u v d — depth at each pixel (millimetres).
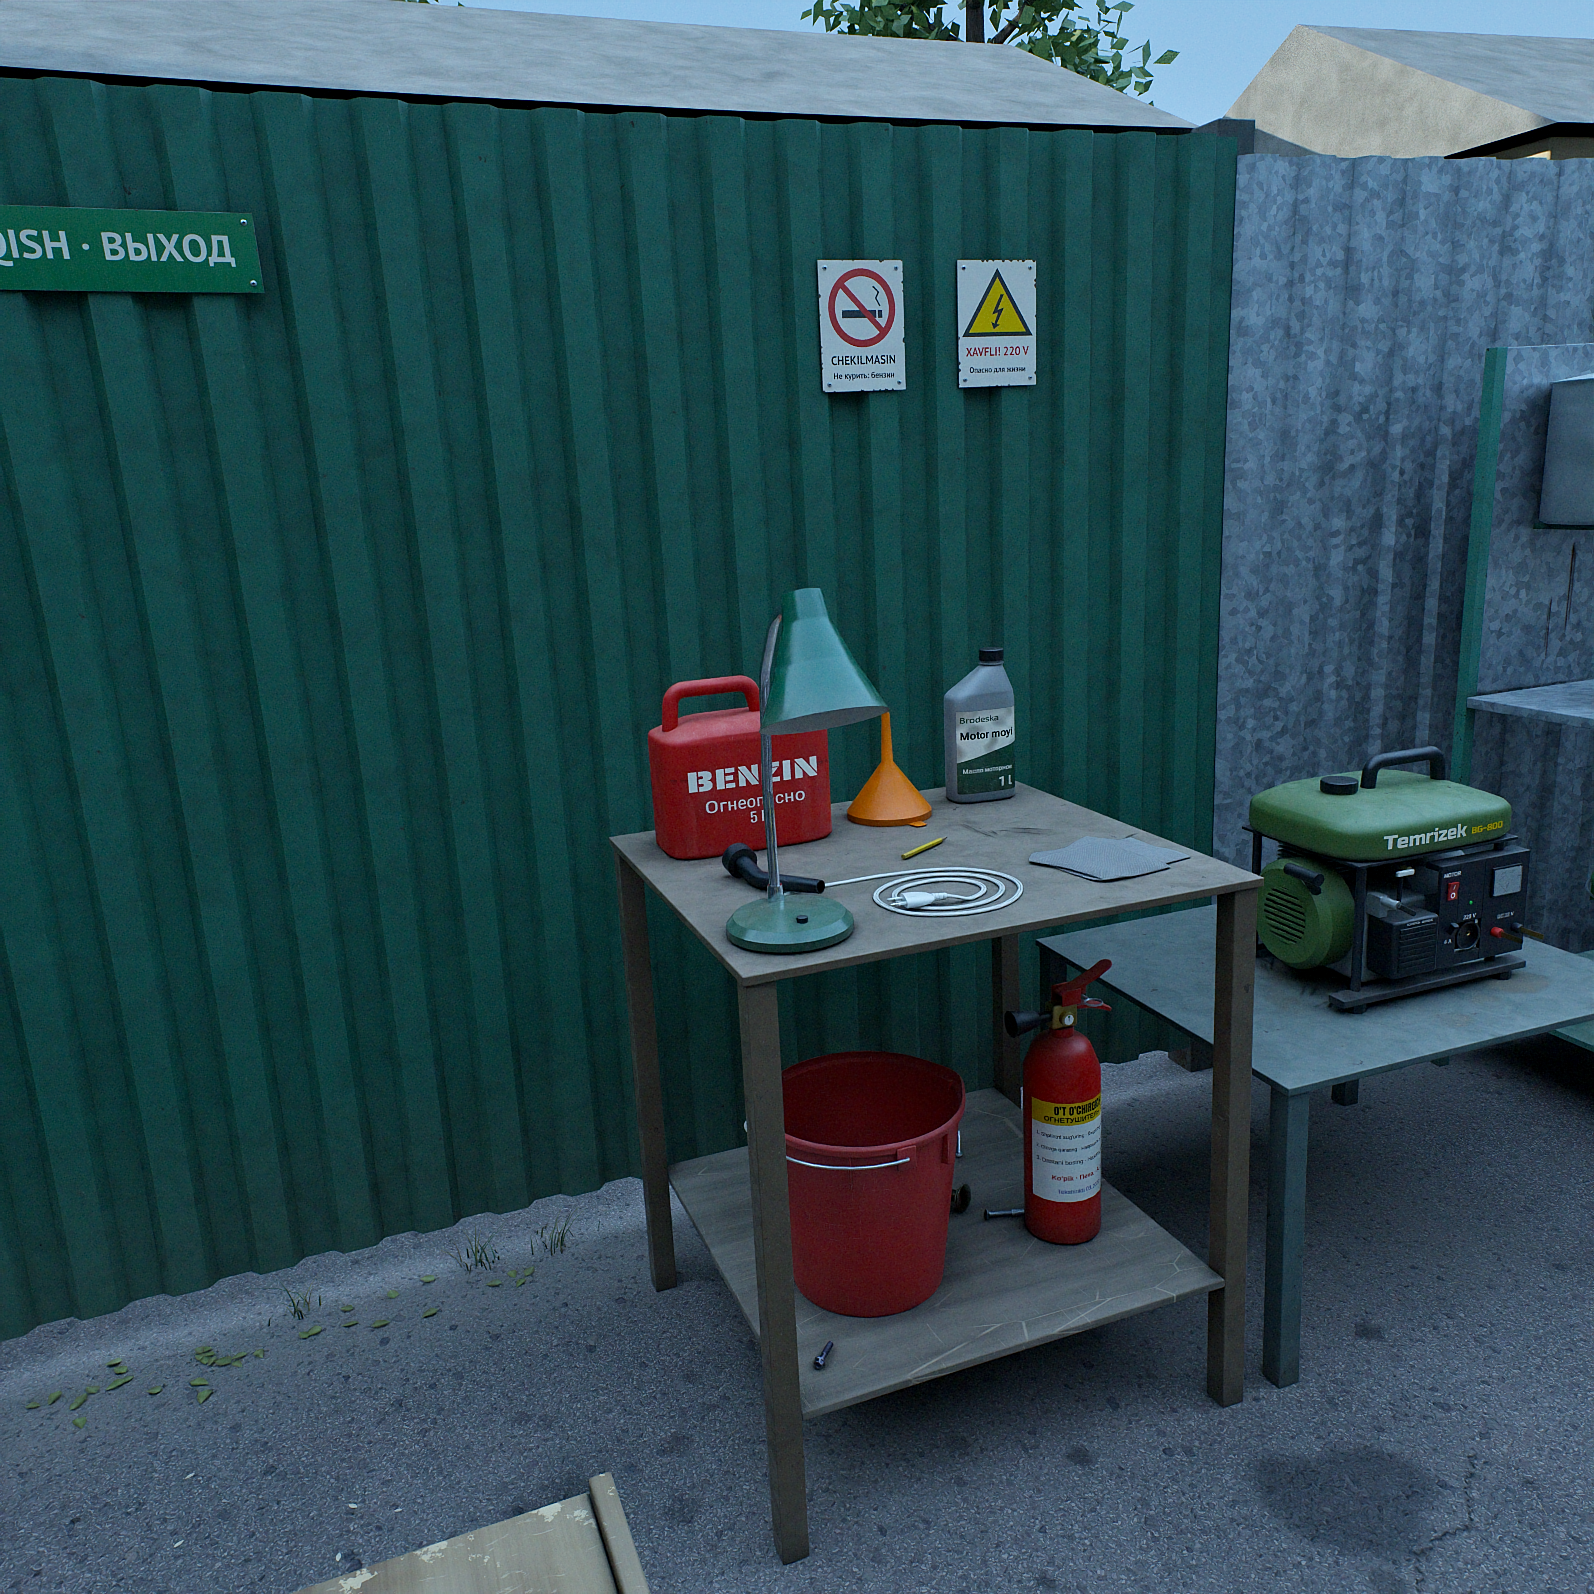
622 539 2098
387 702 2005
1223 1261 1768
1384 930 1928
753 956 1463
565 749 2138
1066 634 2415
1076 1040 1817
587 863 2193
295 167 1813
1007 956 2241
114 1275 2043
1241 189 2361
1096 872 1666
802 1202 1697
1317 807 1965
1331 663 2662
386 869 2057
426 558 1980
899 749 2341
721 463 2126
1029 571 2376
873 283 2136
